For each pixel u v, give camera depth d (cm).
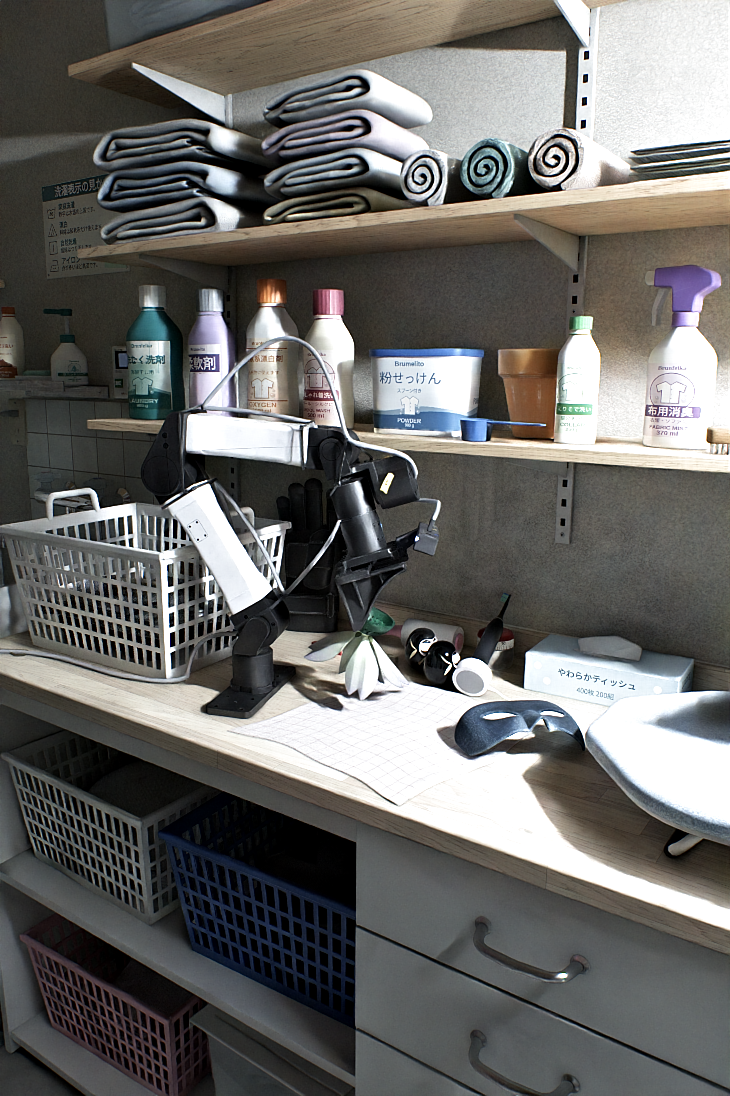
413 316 148.6
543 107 129.5
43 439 215.5
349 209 127.4
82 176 191.2
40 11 190.3
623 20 120.8
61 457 212.4
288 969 123.3
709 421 108.5
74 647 144.6
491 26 128.5
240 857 157.5
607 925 83.3
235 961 130.0
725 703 104.5
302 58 142.6
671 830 91.2
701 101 116.8
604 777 103.2
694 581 128.5
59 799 164.8
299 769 104.9
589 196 102.6
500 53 131.8
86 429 204.9
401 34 132.0
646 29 119.2
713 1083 80.0
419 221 116.6
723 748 91.9
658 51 118.8
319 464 117.4
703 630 129.0
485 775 103.6
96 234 191.3
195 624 136.3
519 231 124.3
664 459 102.7
